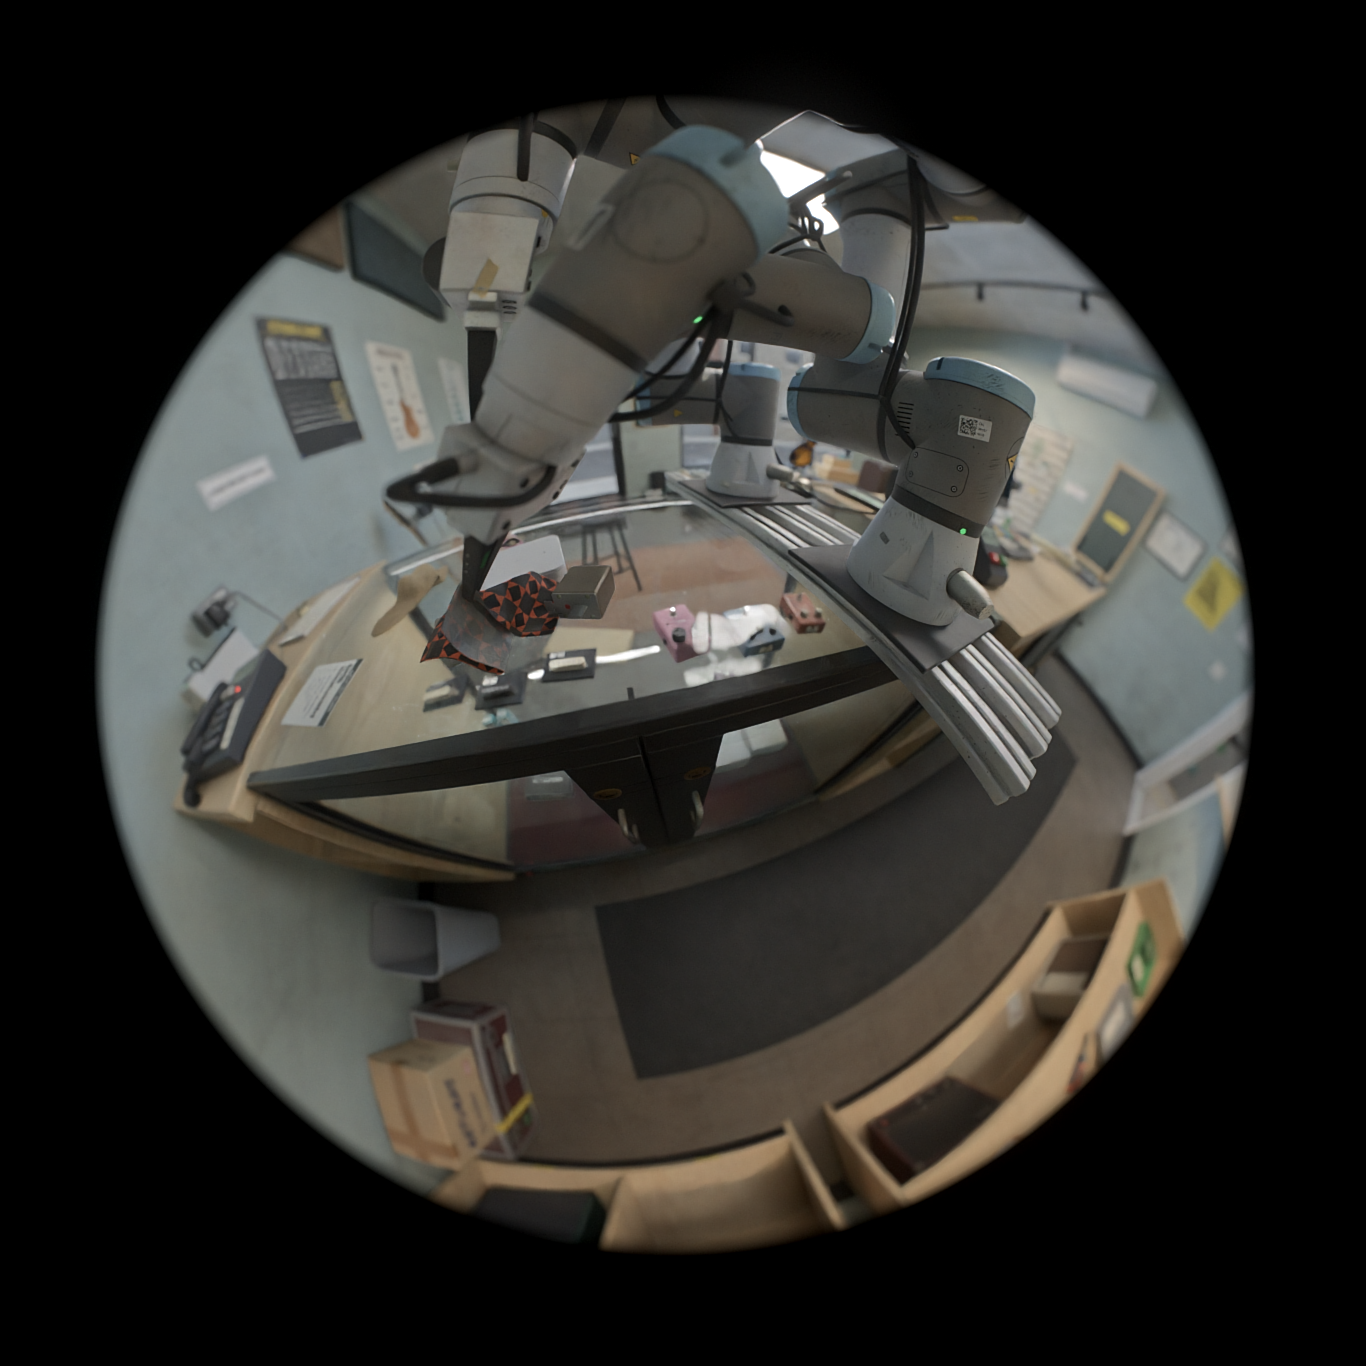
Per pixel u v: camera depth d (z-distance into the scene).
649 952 0.681
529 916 0.736
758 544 0.338
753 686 0.211
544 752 0.194
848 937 0.654
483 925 0.620
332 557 0.553
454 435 0.076
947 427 0.106
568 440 0.101
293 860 0.272
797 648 0.912
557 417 0.086
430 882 0.736
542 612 0.261
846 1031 0.430
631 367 0.079
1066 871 0.497
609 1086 0.354
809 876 0.818
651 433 2.475
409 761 0.167
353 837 0.273
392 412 0.696
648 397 0.288
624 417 0.122
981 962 0.436
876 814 0.933
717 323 0.068
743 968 0.634
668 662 1.499
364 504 0.674
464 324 0.064
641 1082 0.371
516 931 0.694
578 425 0.095
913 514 0.163
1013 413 0.067
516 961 0.623
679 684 1.403
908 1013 0.412
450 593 1.389
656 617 0.578
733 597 1.869
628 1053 0.444
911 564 0.182
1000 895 0.582
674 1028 0.507
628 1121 0.261
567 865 0.746
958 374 0.077
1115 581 0.730
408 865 0.658
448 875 0.705
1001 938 0.463
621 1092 0.341
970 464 0.108
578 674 0.529
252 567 0.257
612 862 0.885
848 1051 0.377
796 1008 0.520
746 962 0.647
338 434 0.445
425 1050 0.226
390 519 0.770
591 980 0.610
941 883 0.698
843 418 0.172
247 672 0.162
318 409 0.316
